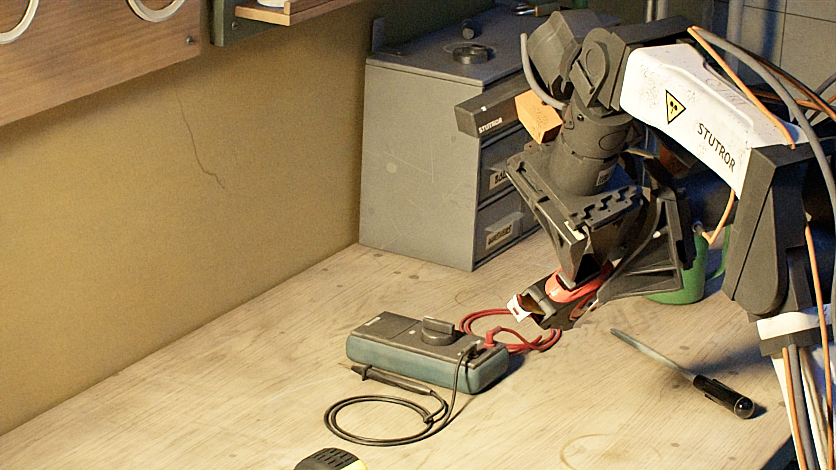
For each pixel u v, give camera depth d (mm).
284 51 2192
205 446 1880
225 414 1948
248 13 2038
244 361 2071
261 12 2030
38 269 1883
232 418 1941
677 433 1955
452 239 2343
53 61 1800
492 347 2048
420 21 2456
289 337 2137
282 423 1936
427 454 1888
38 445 1862
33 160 1840
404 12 2415
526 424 1960
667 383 2068
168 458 1852
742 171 1461
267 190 2224
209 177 2114
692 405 2019
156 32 1933
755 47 3307
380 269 2340
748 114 1484
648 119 1566
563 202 1716
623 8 3024
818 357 1429
